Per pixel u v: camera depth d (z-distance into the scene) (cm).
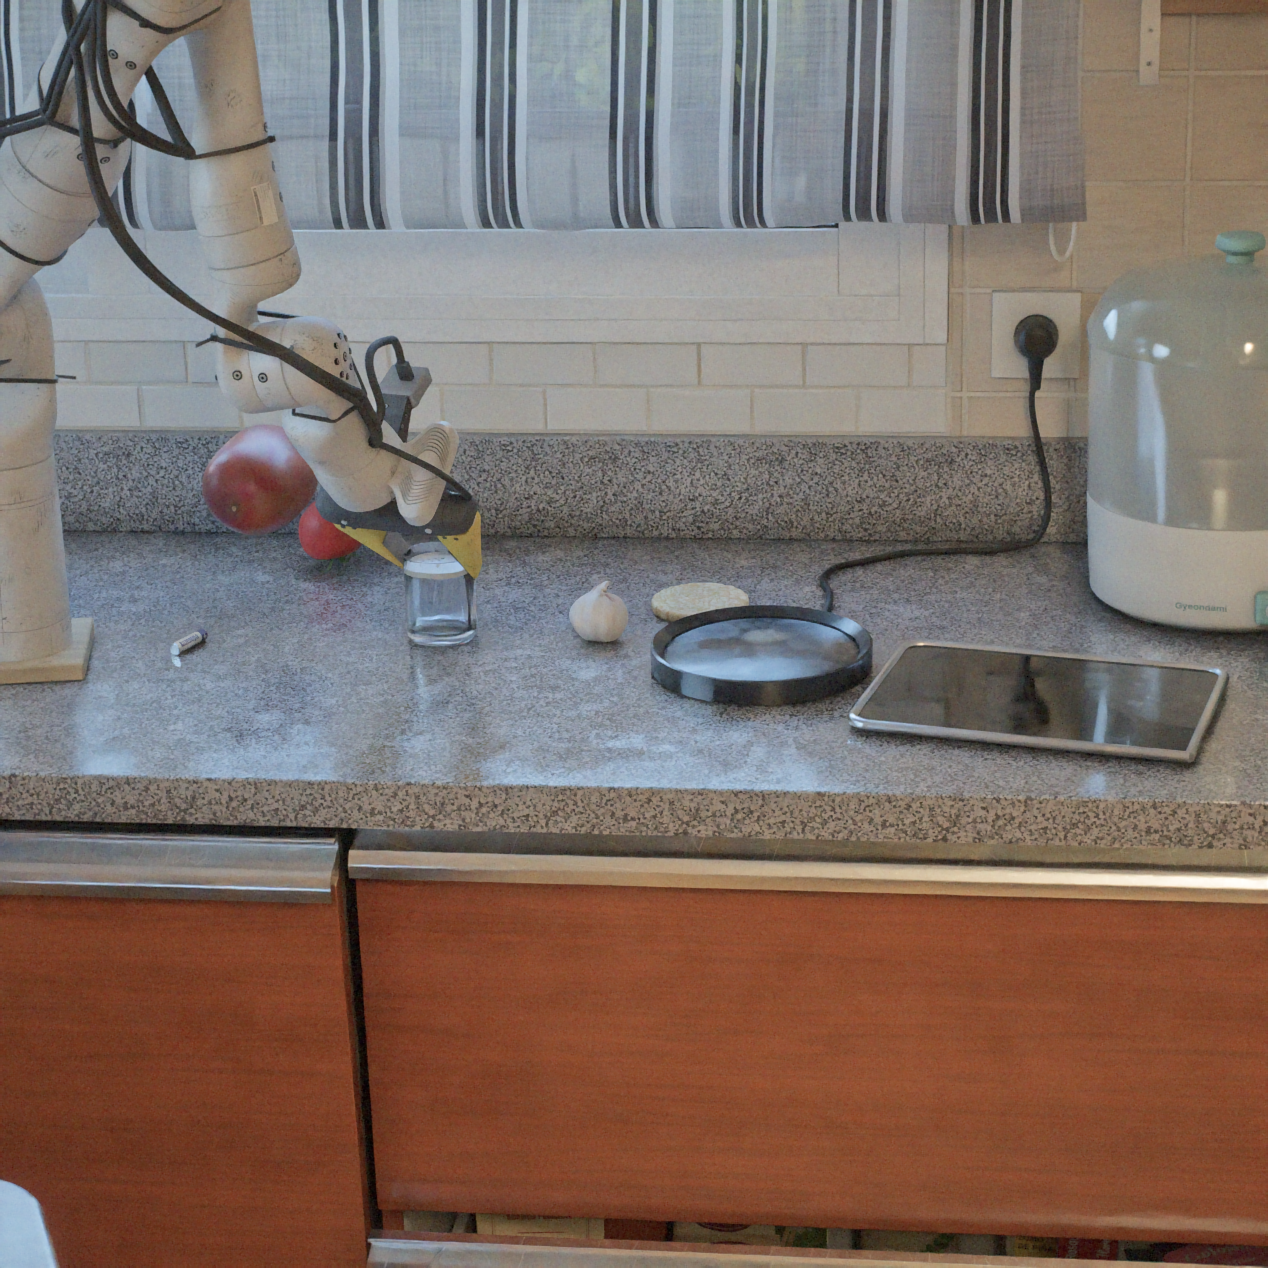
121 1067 244.2
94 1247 251.9
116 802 236.2
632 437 284.5
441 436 244.4
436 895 237.8
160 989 240.6
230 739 241.9
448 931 238.8
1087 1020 234.4
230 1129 245.3
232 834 235.3
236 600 273.9
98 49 216.6
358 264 284.3
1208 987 232.1
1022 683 245.8
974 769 231.4
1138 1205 239.7
